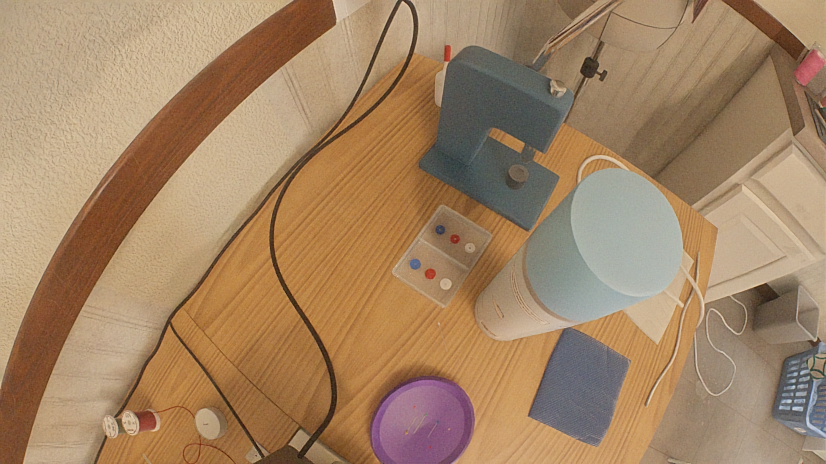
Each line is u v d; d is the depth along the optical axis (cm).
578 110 112.2
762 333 92.7
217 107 26.9
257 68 28.4
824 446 50.8
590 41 85.9
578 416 29.3
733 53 55.0
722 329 99.7
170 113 22.6
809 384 63.9
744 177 51.6
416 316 34.6
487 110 29.5
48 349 17.3
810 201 38.1
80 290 20.2
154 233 28.2
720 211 61.5
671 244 11.6
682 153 90.4
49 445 17.7
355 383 31.9
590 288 12.0
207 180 32.0
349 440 29.4
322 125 45.3
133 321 29.5
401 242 37.9
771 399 82.6
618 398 30.0
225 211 37.1
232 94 27.7
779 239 50.8
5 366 12.5
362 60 44.0
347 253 37.5
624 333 32.9
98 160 18.8
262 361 32.6
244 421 29.8
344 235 38.3
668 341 32.1
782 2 33.3
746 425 80.6
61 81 12.6
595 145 43.1
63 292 18.3
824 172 32.7
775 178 43.4
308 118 41.8
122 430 25.3
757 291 104.1
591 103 105.7
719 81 64.5
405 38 49.5
